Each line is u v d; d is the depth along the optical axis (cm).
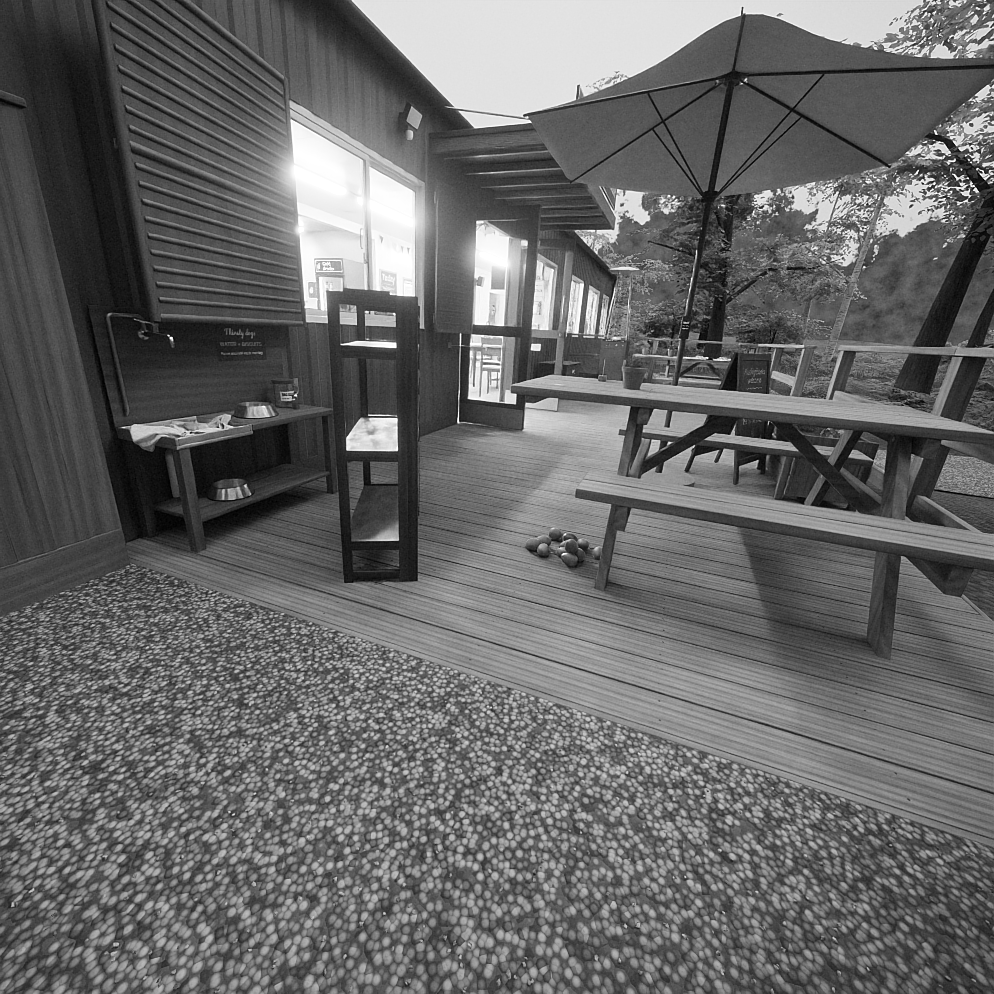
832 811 101.8
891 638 154.6
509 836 92.8
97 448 165.7
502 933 77.8
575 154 296.8
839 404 205.1
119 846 86.9
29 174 136.9
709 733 120.1
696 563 212.5
